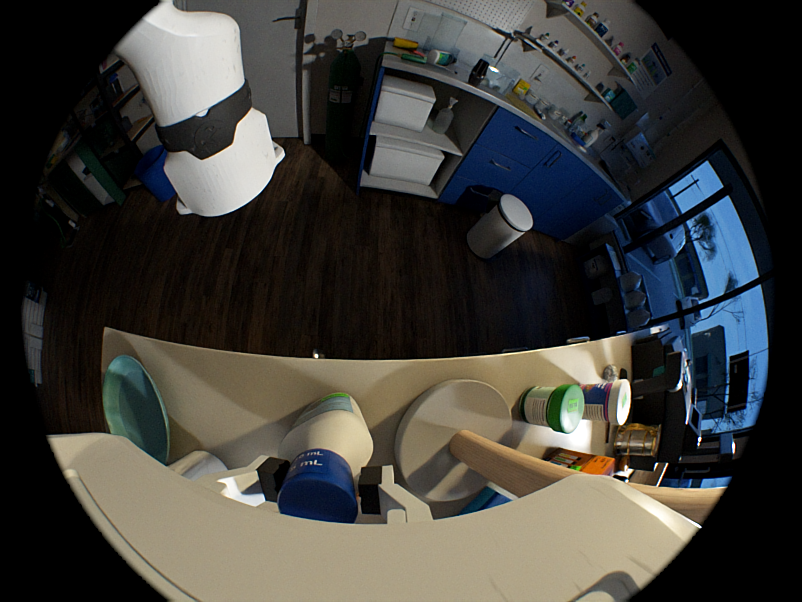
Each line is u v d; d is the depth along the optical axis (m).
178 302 0.852
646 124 0.622
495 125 0.794
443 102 1.096
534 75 0.749
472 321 1.305
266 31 0.470
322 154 1.388
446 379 0.235
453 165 1.146
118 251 0.714
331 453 0.081
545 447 0.242
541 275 1.625
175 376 0.151
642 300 1.163
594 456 0.177
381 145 1.054
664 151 0.699
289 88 0.942
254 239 1.085
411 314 1.212
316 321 1.066
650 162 0.890
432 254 1.364
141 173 0.598
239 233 1.067
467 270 1.404
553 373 0.281
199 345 0.842
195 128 0.104
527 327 1.420
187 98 0.074
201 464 0.106
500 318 1.372
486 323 1.329
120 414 0.095
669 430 0.201
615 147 0.999
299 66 0.797
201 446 0.138
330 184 1.323
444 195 1.339
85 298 0.484
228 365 0.177
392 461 0.193
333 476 0.062
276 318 1.012
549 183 1.110
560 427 0.175
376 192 1.393
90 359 0.428
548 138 0.791
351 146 1.477
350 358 1.060
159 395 0.123
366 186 1.277
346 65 0.704
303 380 0.196
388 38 0.657
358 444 0.103
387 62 0.515
